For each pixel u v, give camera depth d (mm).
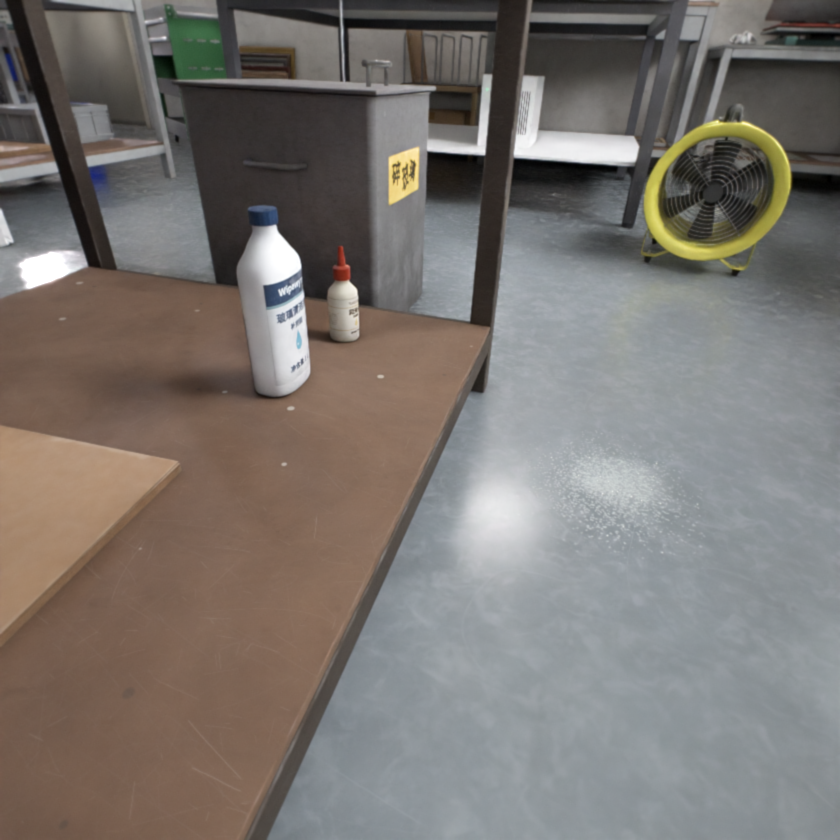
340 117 954
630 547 709
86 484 552
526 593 641
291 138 999
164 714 373
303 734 386
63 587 458
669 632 602
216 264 1193
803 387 1096
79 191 1062
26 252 1664
